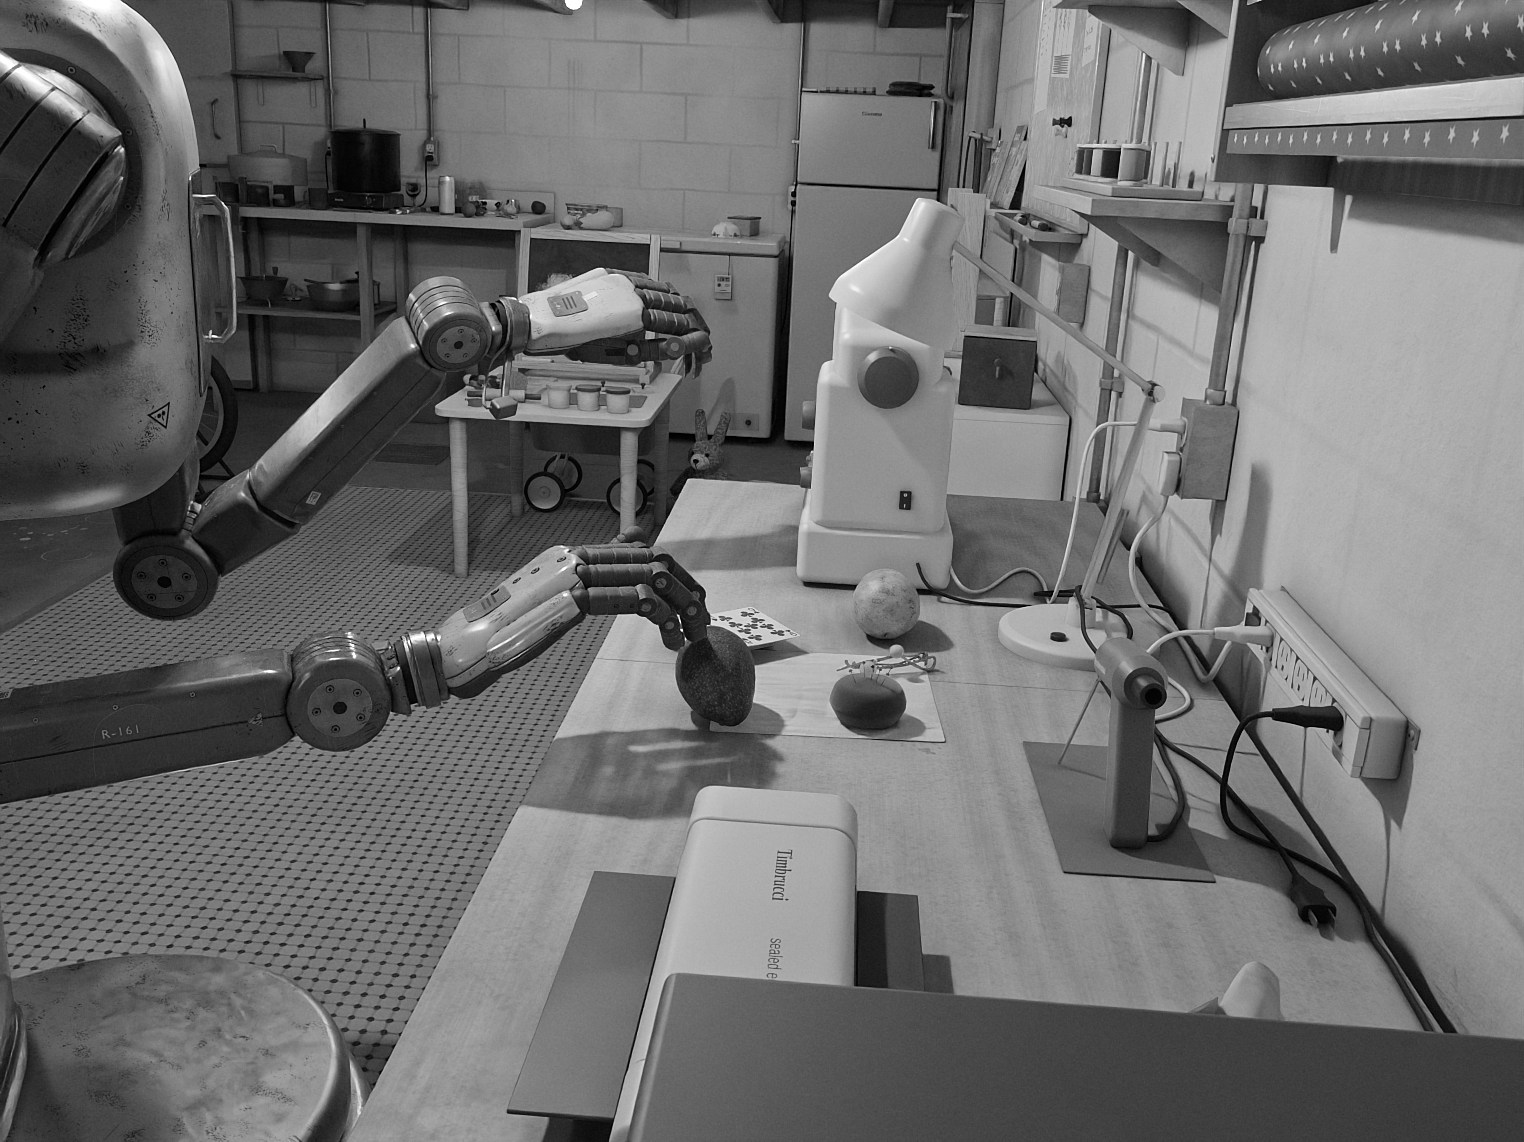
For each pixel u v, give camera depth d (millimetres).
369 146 5781
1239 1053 486
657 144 6131
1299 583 1259
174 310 1094
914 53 5946
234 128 6173
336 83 6147
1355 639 1117
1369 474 1109
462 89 6118
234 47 6118
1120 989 869
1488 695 887
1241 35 1188
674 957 754
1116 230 1909
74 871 2343
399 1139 712
